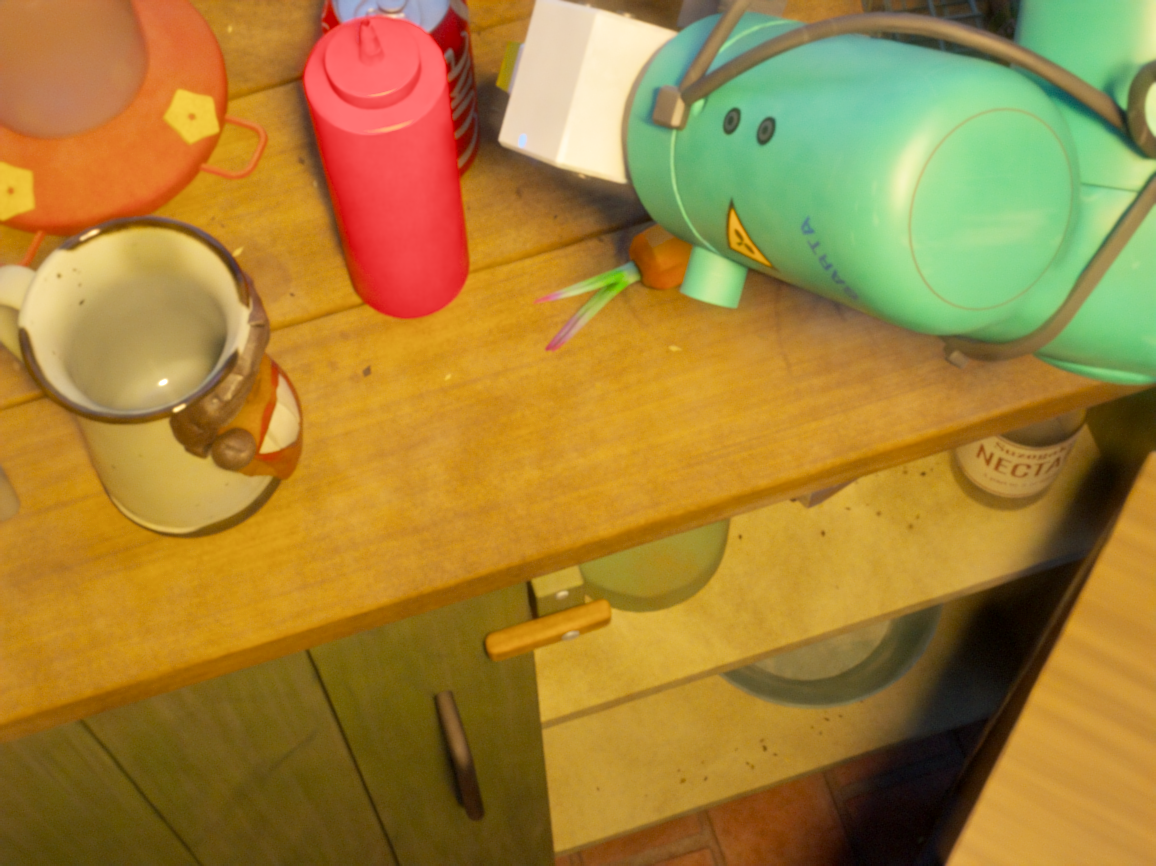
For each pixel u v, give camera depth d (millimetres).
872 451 907
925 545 1282
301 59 994
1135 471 1257
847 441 908
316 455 909
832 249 551
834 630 1264
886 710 1588
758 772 1569
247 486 876
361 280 916
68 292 813
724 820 1649
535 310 937
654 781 1568
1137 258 575
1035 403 916
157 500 860
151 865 1160
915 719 1585
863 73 556
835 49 578
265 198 963
